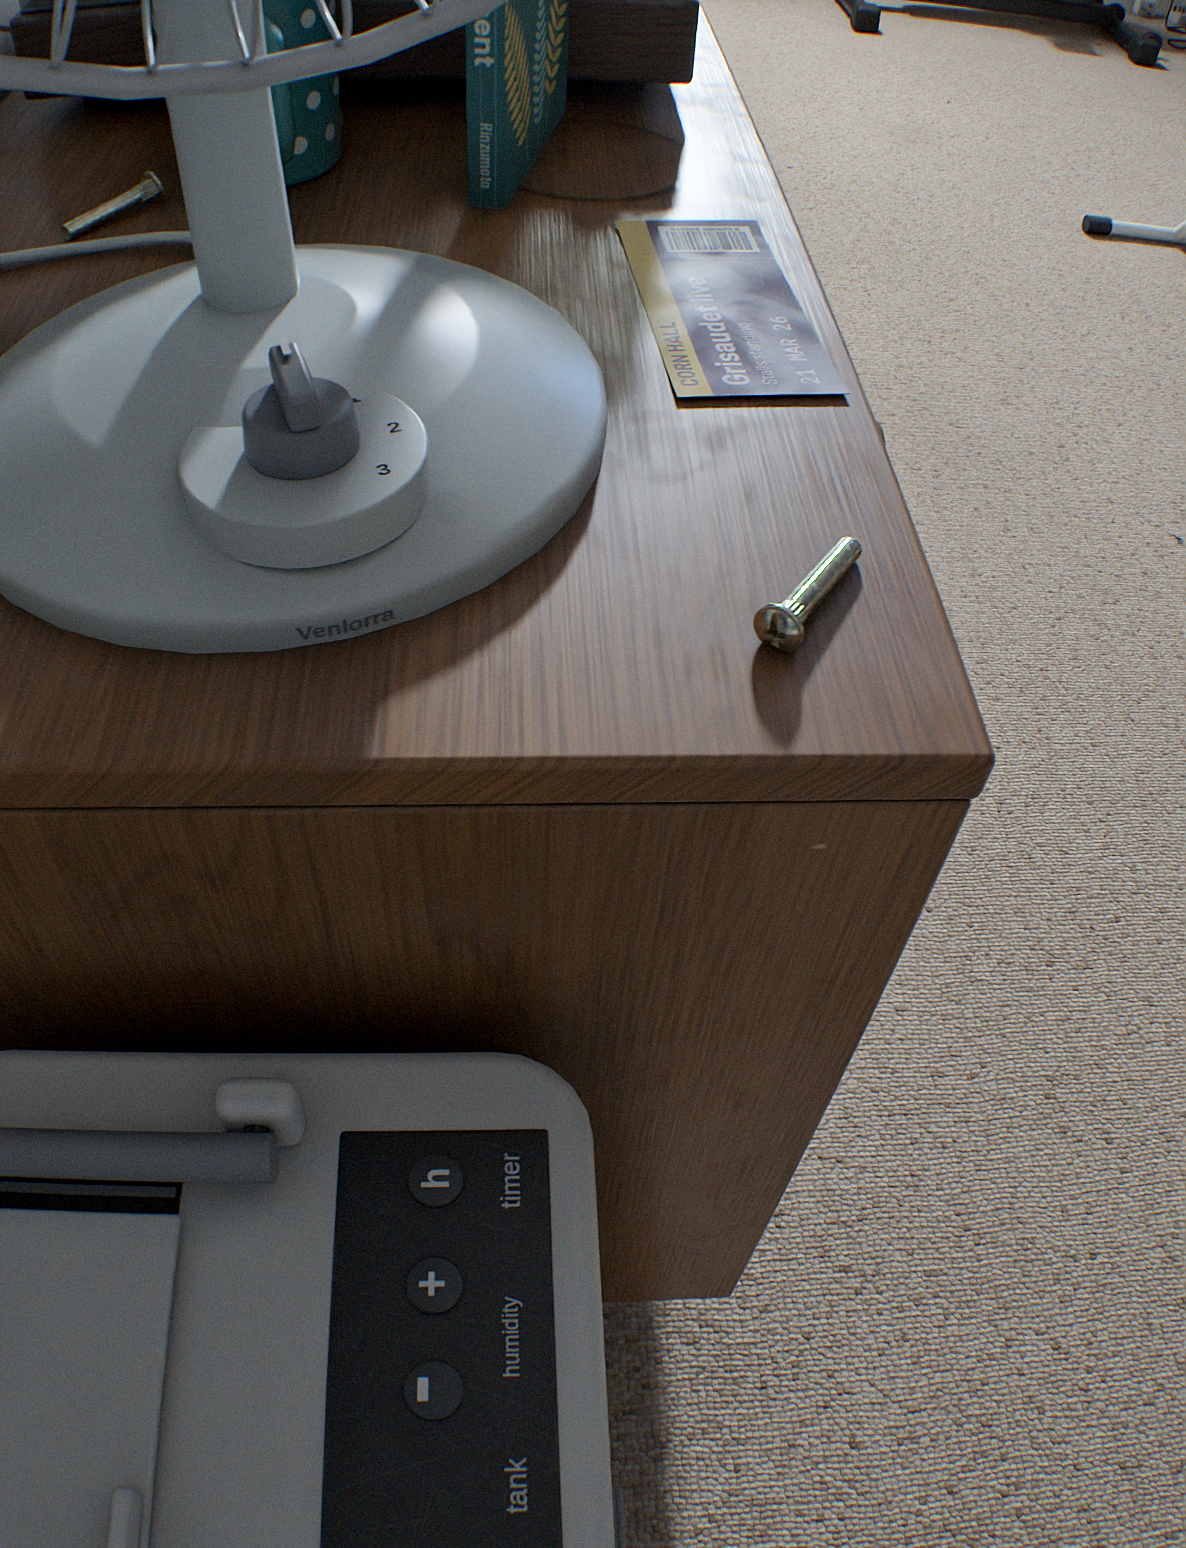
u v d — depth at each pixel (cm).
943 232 188.0
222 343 35.2
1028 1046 94.6
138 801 30.8
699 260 47.8
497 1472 30.2
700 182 53.1
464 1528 29.2
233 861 33.0
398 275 39.6
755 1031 42.1
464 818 31.9
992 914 102.7
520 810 31.8
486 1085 37.6
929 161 208.2
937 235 187.0
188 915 35.0
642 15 55.0
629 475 38.1
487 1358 32.1
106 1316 31.8
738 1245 61.0
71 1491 28.6
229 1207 34.6
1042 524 138.1
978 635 125.1
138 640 32.2
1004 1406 76.5
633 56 56.6
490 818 32.0
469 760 30.4
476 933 36.3
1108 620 127.9
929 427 149.7
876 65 243.7
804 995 40.3
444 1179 35.3
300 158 50.5
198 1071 37.4
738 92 61.6
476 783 30.8
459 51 56.0
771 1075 45.0
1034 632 125.9
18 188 51.8
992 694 119.6
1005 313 171.1
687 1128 48.5
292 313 36.3
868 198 194.7
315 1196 35.0
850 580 35.3
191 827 31.7
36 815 31.1
